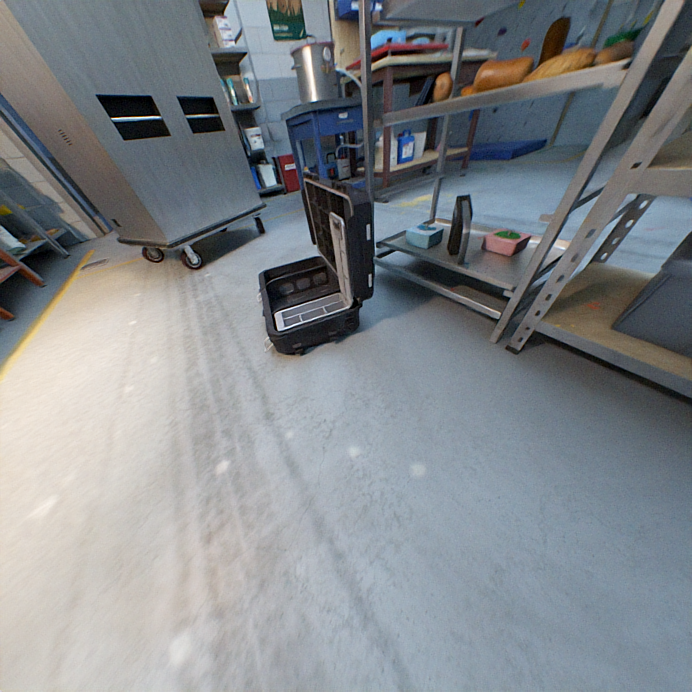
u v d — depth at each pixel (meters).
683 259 0.391
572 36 2.637
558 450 0.472
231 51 2.249
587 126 2.951
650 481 0.416
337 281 0.909
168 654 0.343
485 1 0.569
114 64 0.954
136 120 1.056
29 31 0.773
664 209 1.248
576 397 0.548
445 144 0.920
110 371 0.852
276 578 0.388
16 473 0.595
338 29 1.728
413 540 0.400
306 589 0.373
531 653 0.303
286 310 0.780
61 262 2.108
